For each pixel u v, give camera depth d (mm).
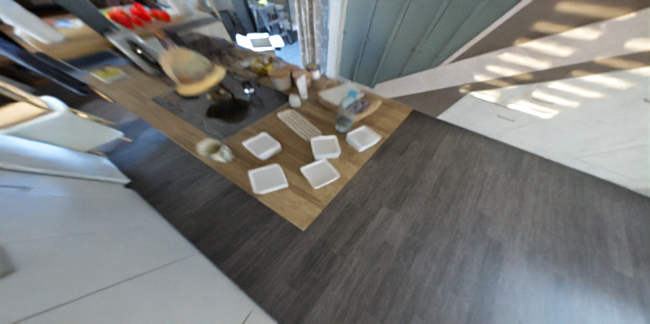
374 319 987
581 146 1486
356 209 1362
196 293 791
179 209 1307
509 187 1535
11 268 490
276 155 658
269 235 1225
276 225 1267
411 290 1072
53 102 1274
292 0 3528
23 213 678
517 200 1464
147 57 796
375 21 1517
